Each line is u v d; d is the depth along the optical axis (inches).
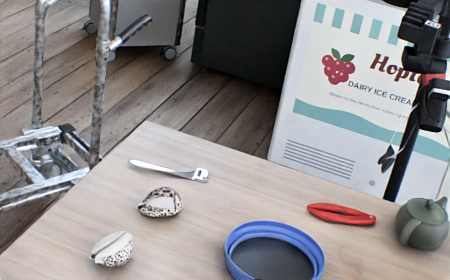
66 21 158.16
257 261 47.84
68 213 49.36
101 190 52.48
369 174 107.97
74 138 94.10
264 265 47.56
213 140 121.45
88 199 51.22
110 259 43.78
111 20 137.44
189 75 143.00
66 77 133.49
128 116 123.99
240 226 49.30
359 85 102.39
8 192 80.99
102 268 44.95
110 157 56.66
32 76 131.60
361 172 108.34
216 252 48.33
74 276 43.82
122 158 56.83
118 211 50.57
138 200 52.16
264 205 54.26
